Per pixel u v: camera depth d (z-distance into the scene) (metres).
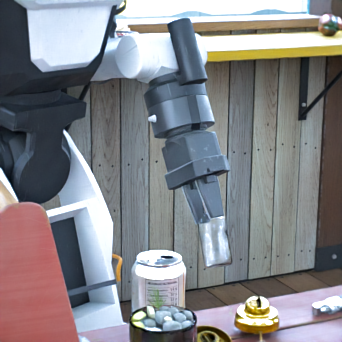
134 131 2.897
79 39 1.190
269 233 3.225
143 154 2.932
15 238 0.706
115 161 2.897
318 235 3.313
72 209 1.278
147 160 2.944
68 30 1.170
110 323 1.286
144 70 1.238
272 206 3.201
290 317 1.195
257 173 3.138
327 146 3.225
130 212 2.966
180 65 1.229
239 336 1.138
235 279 3.216
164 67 1.239
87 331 1.147
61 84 1.241
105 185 2.903
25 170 1.247
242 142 3.083
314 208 3.285
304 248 3.312
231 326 1.165
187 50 1.224
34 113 1.218
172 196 3.017
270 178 3.167
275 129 3.124
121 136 2.883
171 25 1.234
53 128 1.256
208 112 1.248
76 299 1.316
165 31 2.834
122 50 1.258
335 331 1.152
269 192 3.180
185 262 3.105
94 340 1.121
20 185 1.250
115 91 2.835
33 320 0.729
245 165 3.111
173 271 1.057
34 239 0.712
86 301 1.330
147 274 1.054
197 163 1.207
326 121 3.195
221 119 3.025
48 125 1.246
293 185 3.217
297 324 1.174
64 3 1.135
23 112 1.203
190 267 3.119
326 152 3.229
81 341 1.087
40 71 1.175
